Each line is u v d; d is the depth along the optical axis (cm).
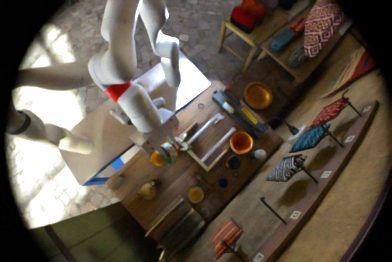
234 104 86.1
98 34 197.0
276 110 137.8
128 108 38.9
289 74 192.8
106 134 94.4
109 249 64.2
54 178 161.2
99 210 80.0
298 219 32.3
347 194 28.2
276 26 152.5
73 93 180.4
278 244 31.1
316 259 23.4
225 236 38.6
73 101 178.4
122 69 31.3
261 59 147.1
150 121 42.9
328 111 47.0
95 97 179.7
